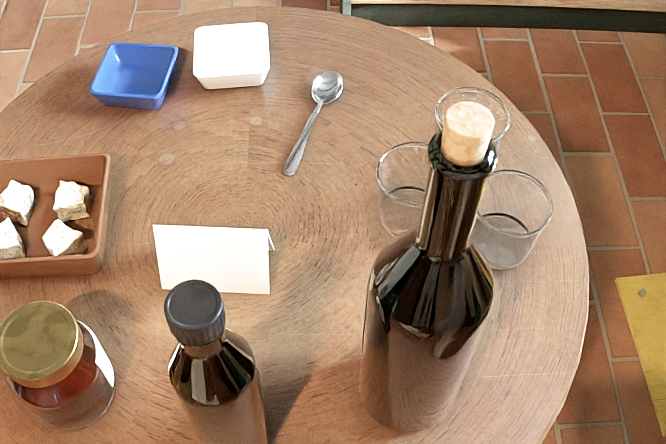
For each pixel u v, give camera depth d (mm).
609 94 2034
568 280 631
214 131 719
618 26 2166
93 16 2197
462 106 331
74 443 548
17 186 648
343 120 728
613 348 1604
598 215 1803
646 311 1641
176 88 751
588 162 1895
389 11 2121
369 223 661
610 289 1687
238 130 720
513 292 624
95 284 625
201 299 378
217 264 605
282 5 2219
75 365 499
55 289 622
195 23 807
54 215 658
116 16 2195
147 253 642
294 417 563
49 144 710
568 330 605
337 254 644
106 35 2148
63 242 617
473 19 2149
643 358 1577
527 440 553
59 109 736
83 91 750
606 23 2157
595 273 1711
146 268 634
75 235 620
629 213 1809
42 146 709
